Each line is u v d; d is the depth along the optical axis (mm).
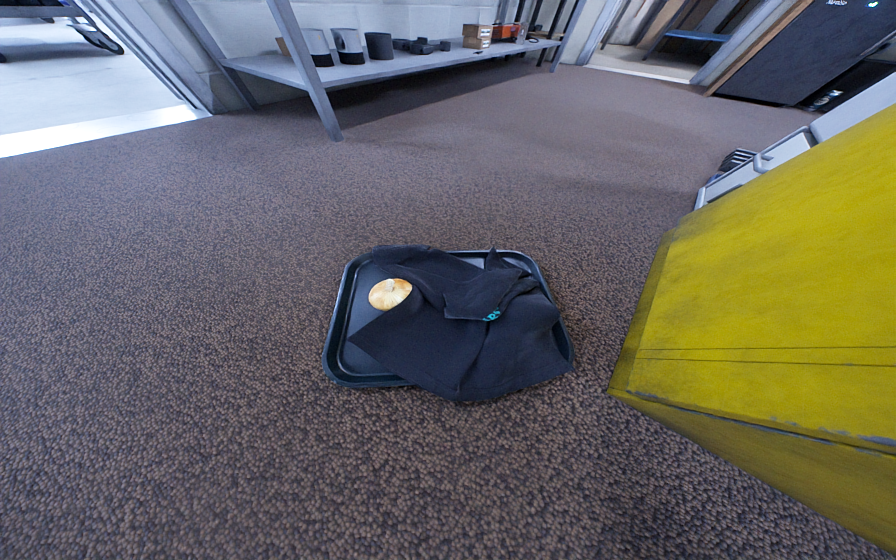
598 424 317
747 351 215
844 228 226
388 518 252
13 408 297
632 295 460
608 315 428
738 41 1513
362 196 629
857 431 136
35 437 280
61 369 328
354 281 446
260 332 376
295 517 249
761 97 1425
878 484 159
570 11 1802
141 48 771
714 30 2699
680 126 1125
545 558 239
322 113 734
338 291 433
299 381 333
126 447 278
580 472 284
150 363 339
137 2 664
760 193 368
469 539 245
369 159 763
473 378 325
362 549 237
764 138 1074
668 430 317
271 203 590
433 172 729
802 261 235
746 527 261
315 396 322
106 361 337
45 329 362
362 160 756
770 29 1375
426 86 1360
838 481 185
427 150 826
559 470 284
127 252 467
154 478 263
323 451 285
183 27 753
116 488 256
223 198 594
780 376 183
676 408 246
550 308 339
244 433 292
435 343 373
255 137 825
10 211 526
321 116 750
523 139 930
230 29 828
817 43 1195
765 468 247
